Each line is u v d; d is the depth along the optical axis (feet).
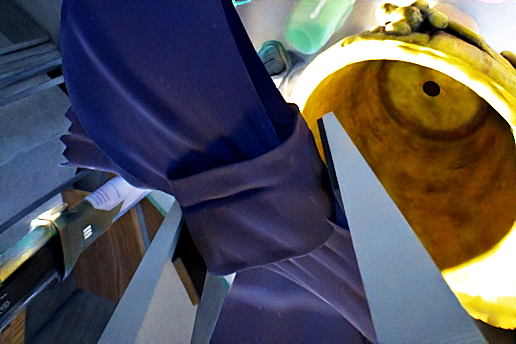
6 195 6.752
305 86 0.859
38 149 6.682
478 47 0.767
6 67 7.232
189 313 0.286
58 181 7.737
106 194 1.517
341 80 1.022
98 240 5.505
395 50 0.737
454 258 0.824
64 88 7.832
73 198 5.669
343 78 1.027
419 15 0.764
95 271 5.657
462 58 0.683
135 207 5.026
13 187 6.763
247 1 1.388
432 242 0.871
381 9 0.815
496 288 0.742
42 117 7.082
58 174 7.597
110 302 8.761
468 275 0.785
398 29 0.749
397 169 1.065
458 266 0.806
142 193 1.633
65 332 9.774
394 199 0.986
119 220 5.144
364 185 0.257
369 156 1.074
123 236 5.161
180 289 0.285
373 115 1.159
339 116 1.058
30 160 6.684
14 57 7.435
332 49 0.825
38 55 7.740
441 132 1.135
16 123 6.823
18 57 7.469
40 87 4.242
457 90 1.088
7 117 6.861
